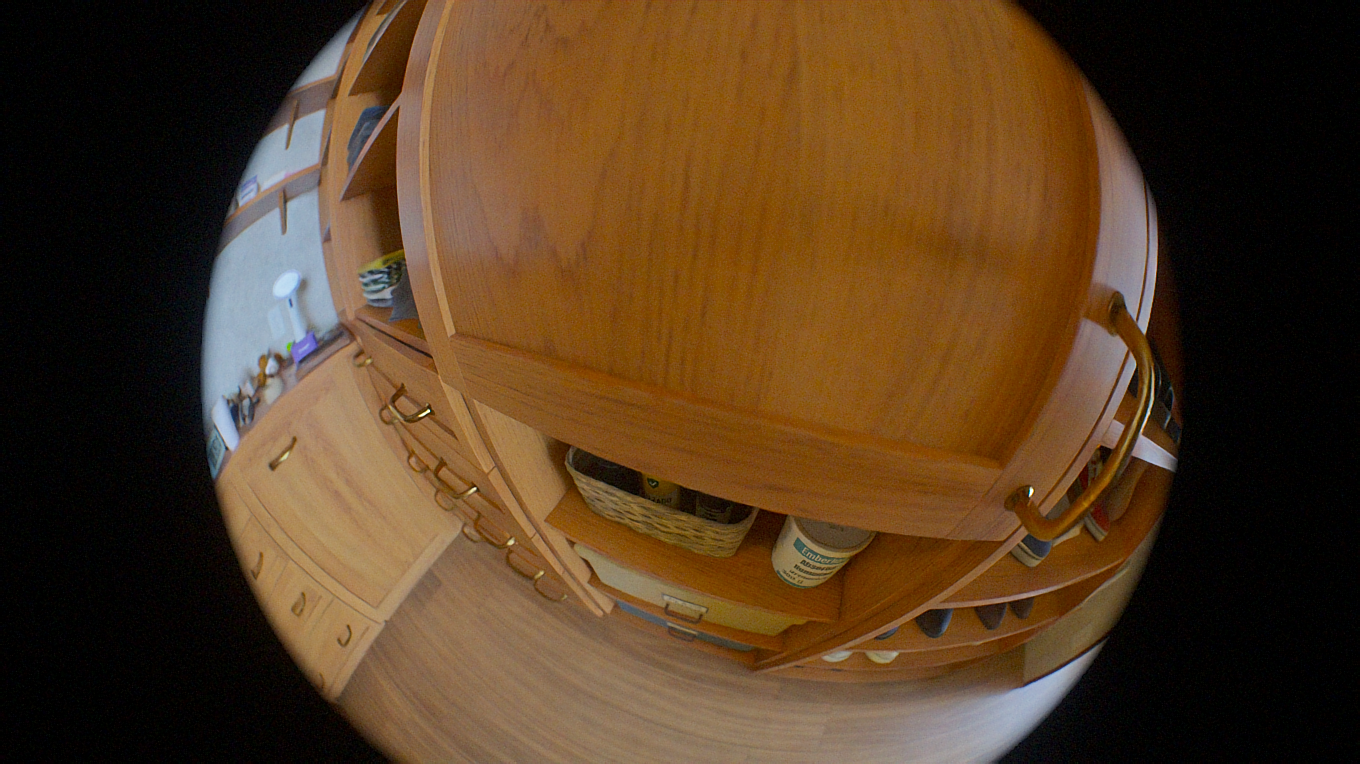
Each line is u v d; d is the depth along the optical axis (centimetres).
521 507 38.4
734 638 46.5
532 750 27.5
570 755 30.0
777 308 10.5
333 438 39.7
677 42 6.3
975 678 31.7
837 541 26.5
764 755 34.2
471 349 18.1
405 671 31.1
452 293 17.2
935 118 5.0
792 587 33.1
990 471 9.1
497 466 33.2
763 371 12.0
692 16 5.5
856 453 11.4
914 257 7.8
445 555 81.2
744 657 60.2
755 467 13.8
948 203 6.4
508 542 46.0
